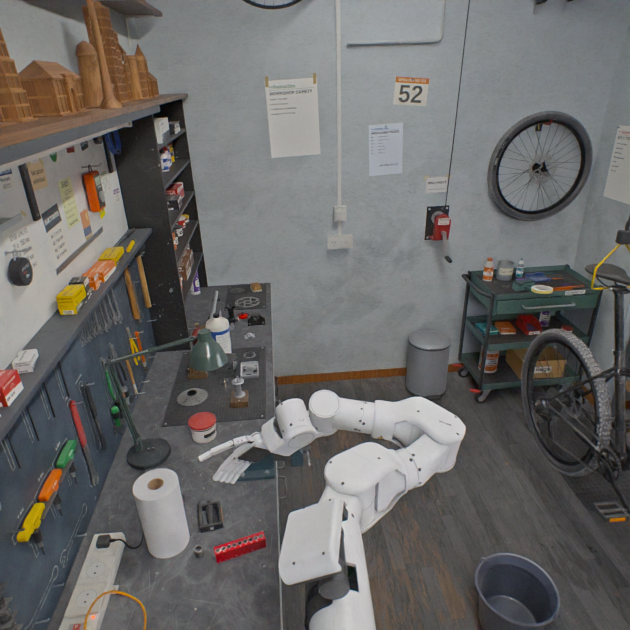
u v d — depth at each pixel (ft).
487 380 11.282
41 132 3.134
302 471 9.535
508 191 10.590
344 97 9.520
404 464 3.463
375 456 3.392
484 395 11.160
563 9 9.172
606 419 6.380
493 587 7.045
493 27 9.195
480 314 11.855
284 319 11.490
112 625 4.151
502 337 11.012
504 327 11.226
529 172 10.010
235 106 9.436
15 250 3.981
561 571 7.438
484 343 10.528
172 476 4.650
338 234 10.653
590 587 7.208
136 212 7.296
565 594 7.118
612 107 9.836
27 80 3.882
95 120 4.146
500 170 10.379
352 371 12.248
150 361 7.861
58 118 3.756
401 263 11.113
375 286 11.309
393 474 3.390
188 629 4.096
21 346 4.113
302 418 3.854
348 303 11.443
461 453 9.832
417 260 11.113
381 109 9.668
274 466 5.728
